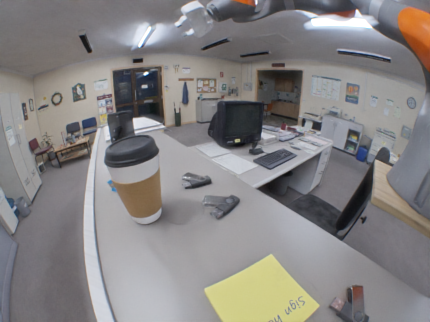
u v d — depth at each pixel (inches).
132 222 7.76
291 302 3.83
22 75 57.45
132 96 169.53
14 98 40.96
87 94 134.17
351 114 132.99
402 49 30.01
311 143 67.37
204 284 5.06
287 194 78.93
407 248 31.29
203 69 206.98
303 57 147.68
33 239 38.72
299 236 6.93
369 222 53.28
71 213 59.75
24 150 58.10
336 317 2.96
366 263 4.56
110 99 152.50
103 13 44.71
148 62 160.64
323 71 141.52
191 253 6.36
